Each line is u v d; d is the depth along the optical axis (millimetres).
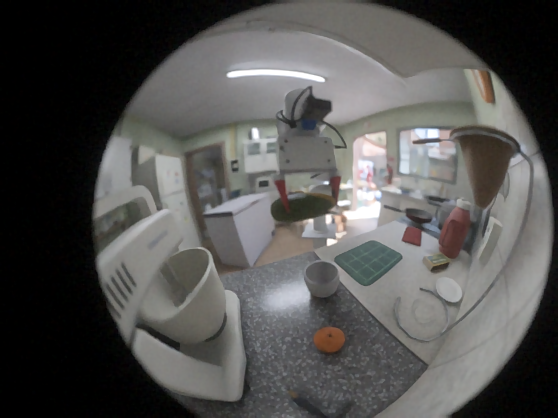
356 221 2972
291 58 515
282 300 299
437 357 91
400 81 728
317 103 134
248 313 247
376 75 758
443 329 146
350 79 936
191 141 1394
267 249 2010
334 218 2317
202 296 117
